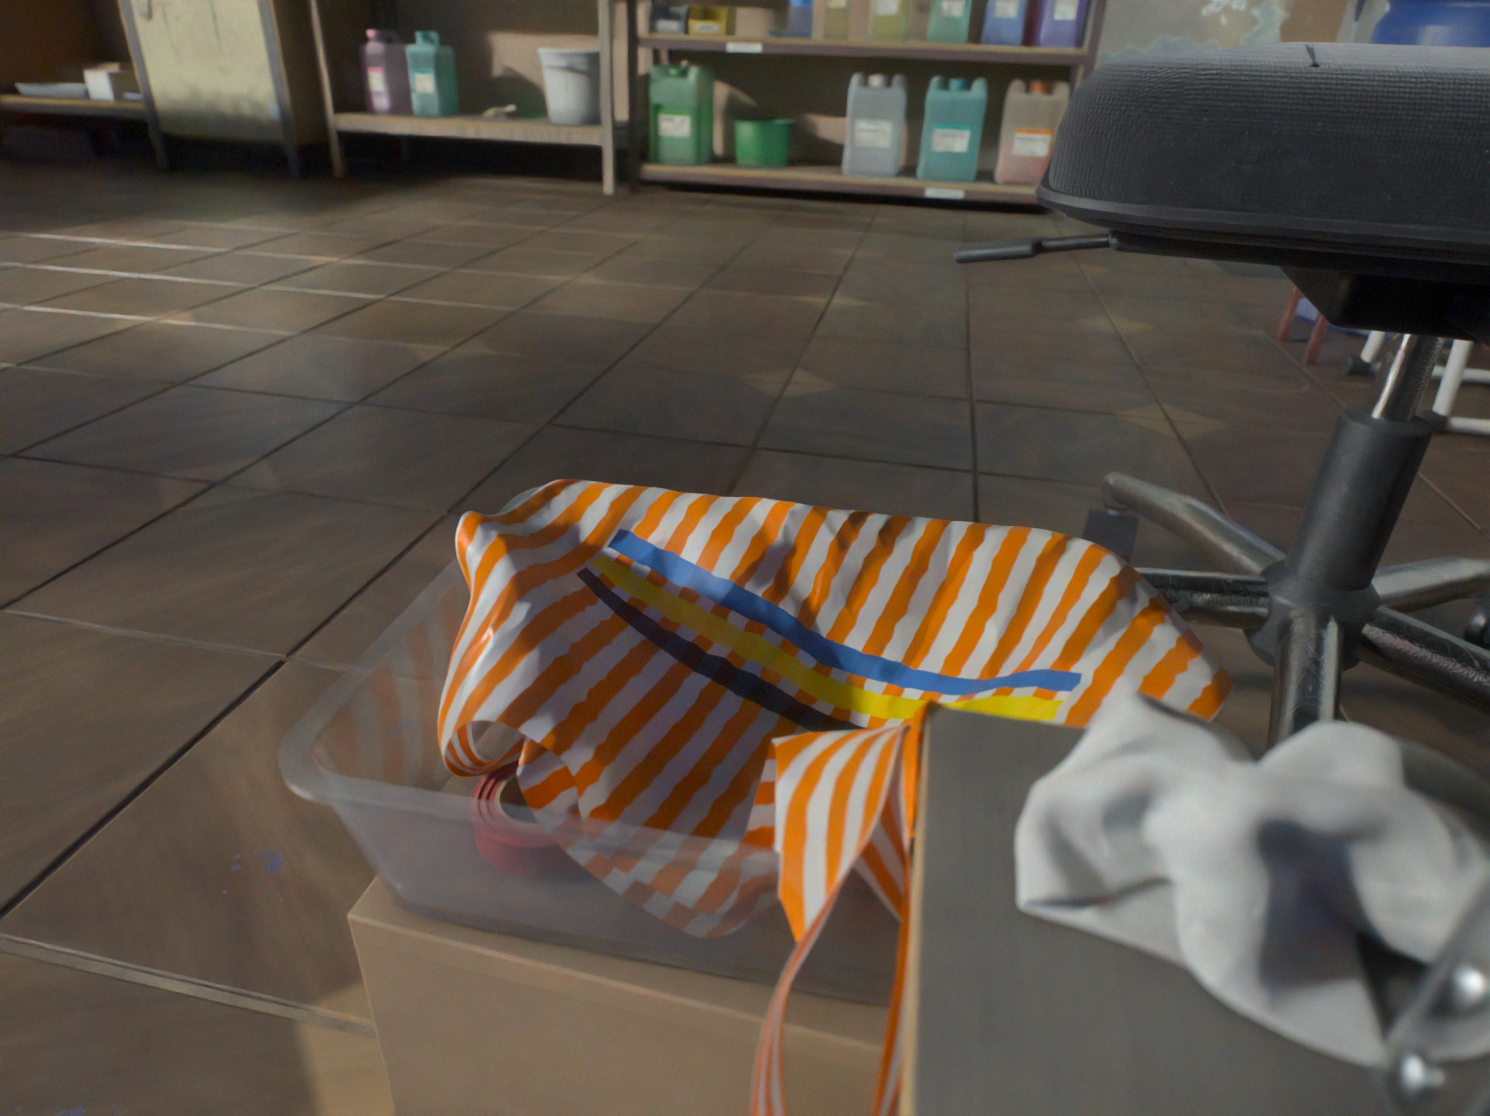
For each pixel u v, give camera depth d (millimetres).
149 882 573
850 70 3398
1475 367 1692
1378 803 176
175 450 1161
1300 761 195
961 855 209
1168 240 454
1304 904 190
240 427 1235
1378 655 636
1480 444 1337
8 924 543
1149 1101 161
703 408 1361
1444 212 381
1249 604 667
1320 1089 164
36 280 1905
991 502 1105
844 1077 340
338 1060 477
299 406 1312
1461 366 1324
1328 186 390
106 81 3452
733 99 3526
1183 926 184
